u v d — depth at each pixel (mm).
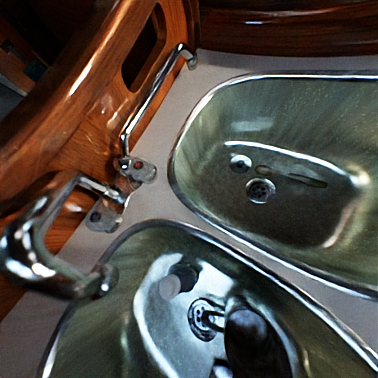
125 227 276
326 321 190
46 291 125
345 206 348
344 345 192
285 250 337
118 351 327
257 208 384
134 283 373
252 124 396
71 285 133
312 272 203
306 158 389
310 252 331
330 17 261
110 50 220
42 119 191
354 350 183
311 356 285
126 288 358
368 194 336
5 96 1059
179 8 307
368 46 267
